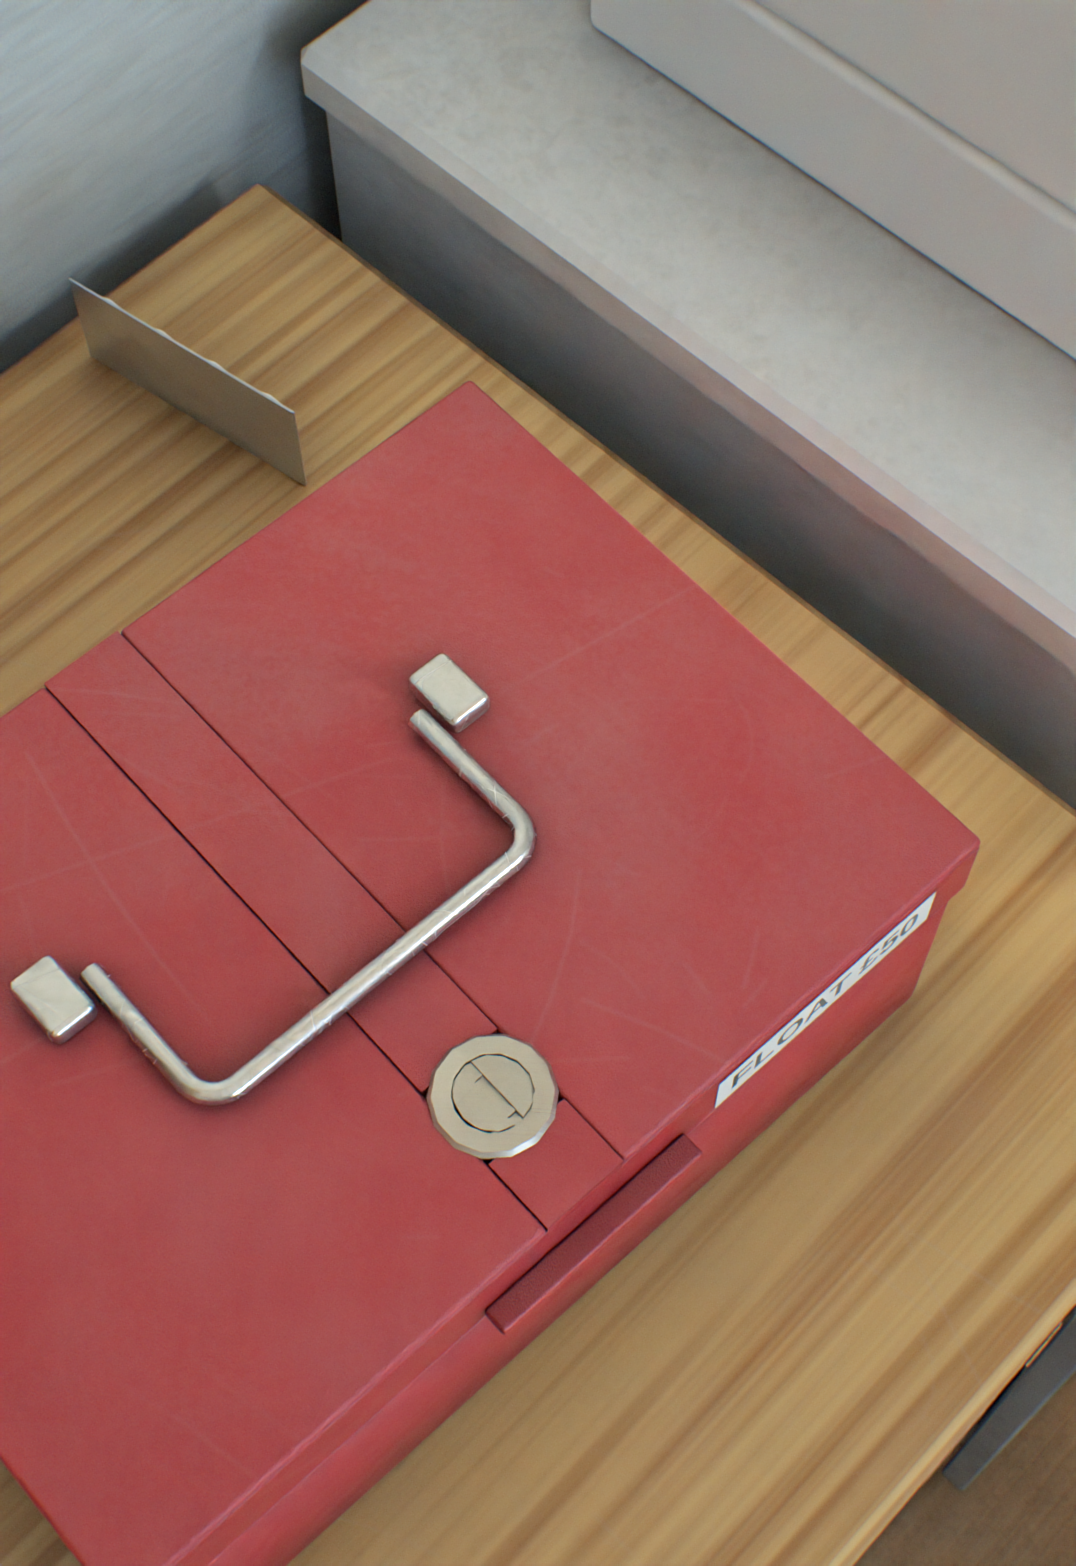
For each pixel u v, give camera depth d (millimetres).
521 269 710
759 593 652
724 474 703
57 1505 446
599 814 518
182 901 508
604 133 683
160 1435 453
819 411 633
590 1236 490
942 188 630
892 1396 545
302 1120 483
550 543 553
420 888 509
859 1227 564
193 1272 468
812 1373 547
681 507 670
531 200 670
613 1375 547
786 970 499
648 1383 546
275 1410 455
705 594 546
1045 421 632
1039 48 566
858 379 639
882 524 635
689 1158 498
